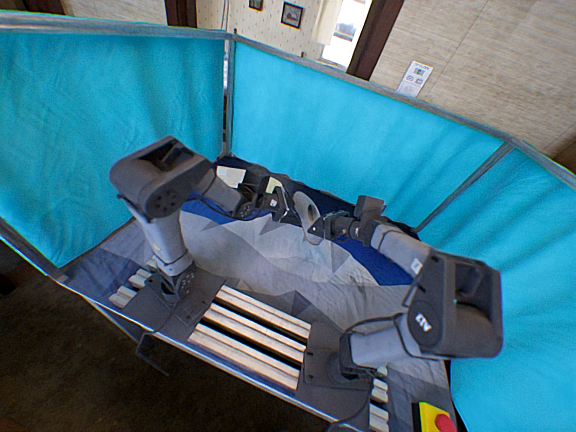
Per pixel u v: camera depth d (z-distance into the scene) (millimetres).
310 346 547
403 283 837
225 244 759
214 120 971
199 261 687
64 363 1021
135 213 315
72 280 556
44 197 465
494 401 493
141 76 564
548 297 490
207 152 1031
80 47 427
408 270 336
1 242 1331
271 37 3781
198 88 799
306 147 1030
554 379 414
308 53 3776
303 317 642
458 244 812
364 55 772
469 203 867
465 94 768
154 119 659
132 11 911
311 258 812
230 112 1011
